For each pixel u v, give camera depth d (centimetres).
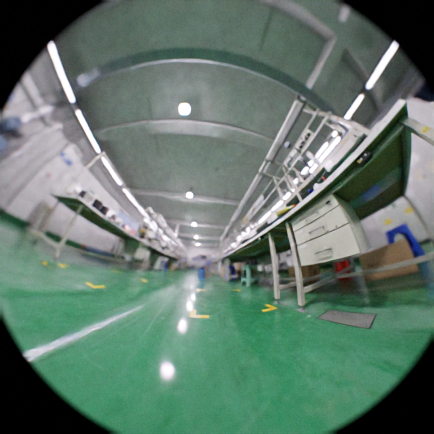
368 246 27.7
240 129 201.3
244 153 272.8
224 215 606.5
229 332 34.2
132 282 89.2
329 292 56.1
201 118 187.5
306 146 91.7
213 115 182.1
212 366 13.6
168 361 12.6
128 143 211.6
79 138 104.0
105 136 149.4
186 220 685.4
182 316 46.8
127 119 150.6
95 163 192.4
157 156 272.3
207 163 308.8
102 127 139.0
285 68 72.7
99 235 251.3
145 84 94.6
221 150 268.1
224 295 110.0
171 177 356.8
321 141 188.9
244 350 20.9
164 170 325.4
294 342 19.4
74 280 26.7
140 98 117.8
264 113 168.1
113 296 39.9
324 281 56.3
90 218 104.8
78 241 156.6
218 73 100.0
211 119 190.7
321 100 81.5
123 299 42.8
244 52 60.9
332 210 41.6
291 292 92.6
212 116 184.2
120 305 34.3
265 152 262.0
